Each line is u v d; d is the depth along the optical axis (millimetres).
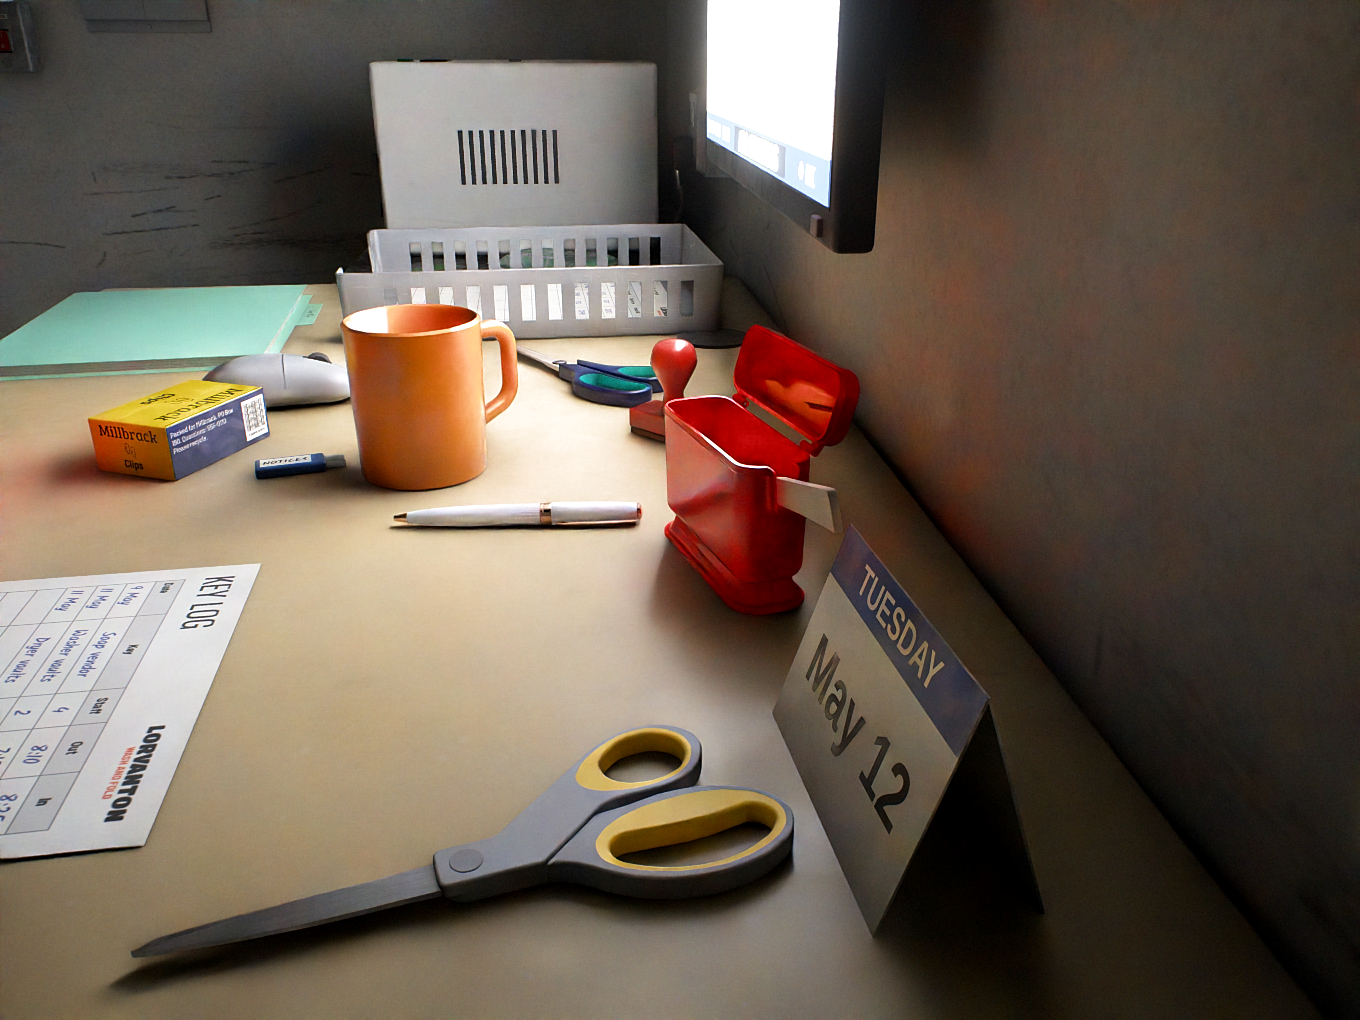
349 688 448
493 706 436
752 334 570
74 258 2124
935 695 321
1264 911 333
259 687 449
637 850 356
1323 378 298
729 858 341
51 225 2097
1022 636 489
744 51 761
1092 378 430
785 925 327
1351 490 289
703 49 1548
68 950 318
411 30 2030
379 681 453
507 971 310
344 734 418
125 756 403
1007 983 307
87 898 337
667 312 994
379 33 2026
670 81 2028
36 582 535
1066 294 449
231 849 358
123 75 2010
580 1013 297
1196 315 357
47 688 446
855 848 344
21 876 346
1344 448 291
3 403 810
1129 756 412
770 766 399
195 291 1128
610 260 1422
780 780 392
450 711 433
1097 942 321
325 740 414
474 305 1089
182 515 615
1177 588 375
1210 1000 301
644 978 308
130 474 671
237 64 2022
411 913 331
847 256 798
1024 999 301
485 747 410
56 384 856
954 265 578
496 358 928
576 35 2062
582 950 318
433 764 400
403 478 644
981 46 529
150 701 437
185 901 336
